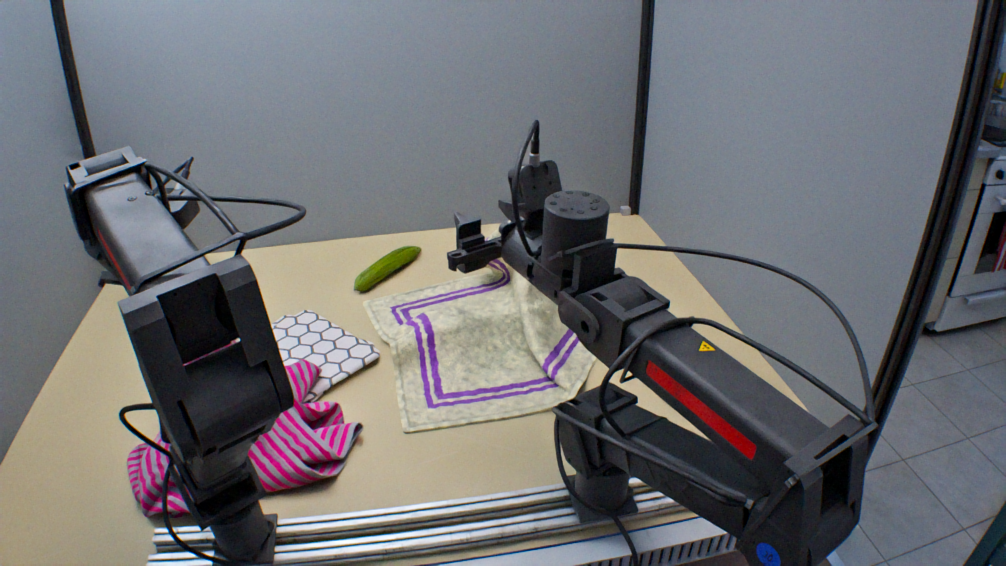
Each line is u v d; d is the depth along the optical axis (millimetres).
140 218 429
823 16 728
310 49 1159
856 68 687
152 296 353
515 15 1201
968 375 2292
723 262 1084
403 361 943
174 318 369
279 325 1052
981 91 505
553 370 930
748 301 1013
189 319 380
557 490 740
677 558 707
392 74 1215
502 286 1169
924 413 2121
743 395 476
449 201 1374
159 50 1095
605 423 629
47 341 952
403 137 1283
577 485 705
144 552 661
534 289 1003
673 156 1234
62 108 1049
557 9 1209
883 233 683
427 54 1208
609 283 605
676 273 1219
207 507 618
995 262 2247
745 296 1021
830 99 745
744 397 474
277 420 810
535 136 623
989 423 2042
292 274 1237
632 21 1247
